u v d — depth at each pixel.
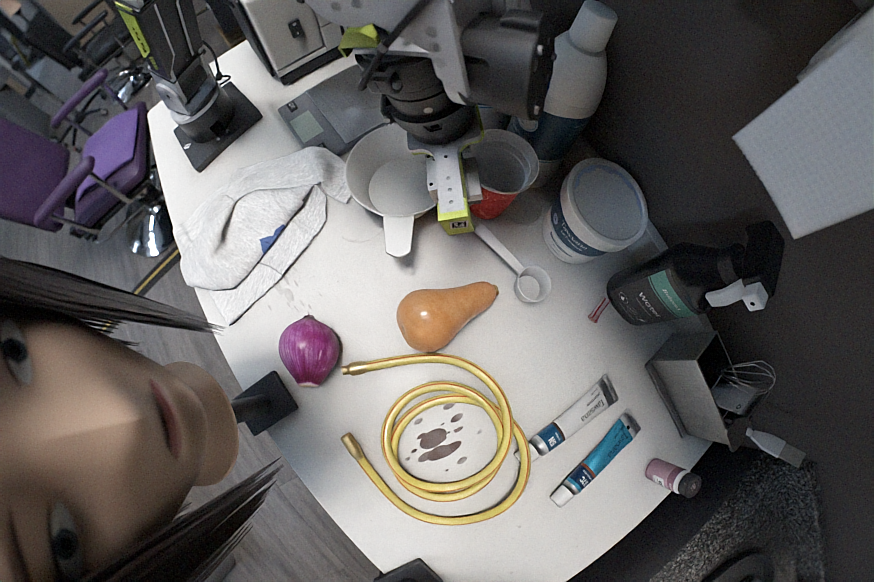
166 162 0.444
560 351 0.392
